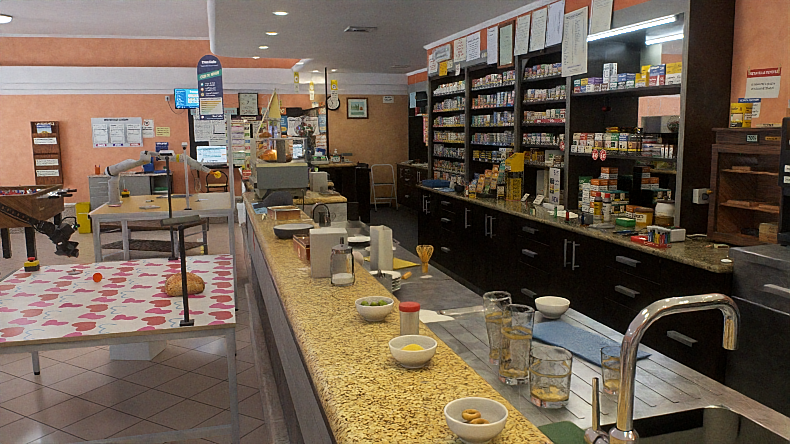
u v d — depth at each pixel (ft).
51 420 10.887
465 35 19.818
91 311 9.522
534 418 3.541
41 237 30.134
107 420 10.896
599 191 13.563
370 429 3.025
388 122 36.083
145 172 32.313
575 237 12.007
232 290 10.729
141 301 10.072
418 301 7.172
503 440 2.902
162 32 30.716
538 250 13.443
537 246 13.477
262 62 33.653
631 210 12.965
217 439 10.221
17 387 12.308
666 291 9.578
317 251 6.108
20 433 10.402
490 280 15.949
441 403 3.305
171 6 24.334
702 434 3.670
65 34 30.658
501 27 17.212
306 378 5.067
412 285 7.906
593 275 11.477
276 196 11.071
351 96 35.270
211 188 33.815
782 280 7.718
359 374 3.710
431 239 20.264
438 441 2.901
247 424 10.745
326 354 4.046
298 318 4.846
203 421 10.865
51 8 24.154
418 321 4.726
